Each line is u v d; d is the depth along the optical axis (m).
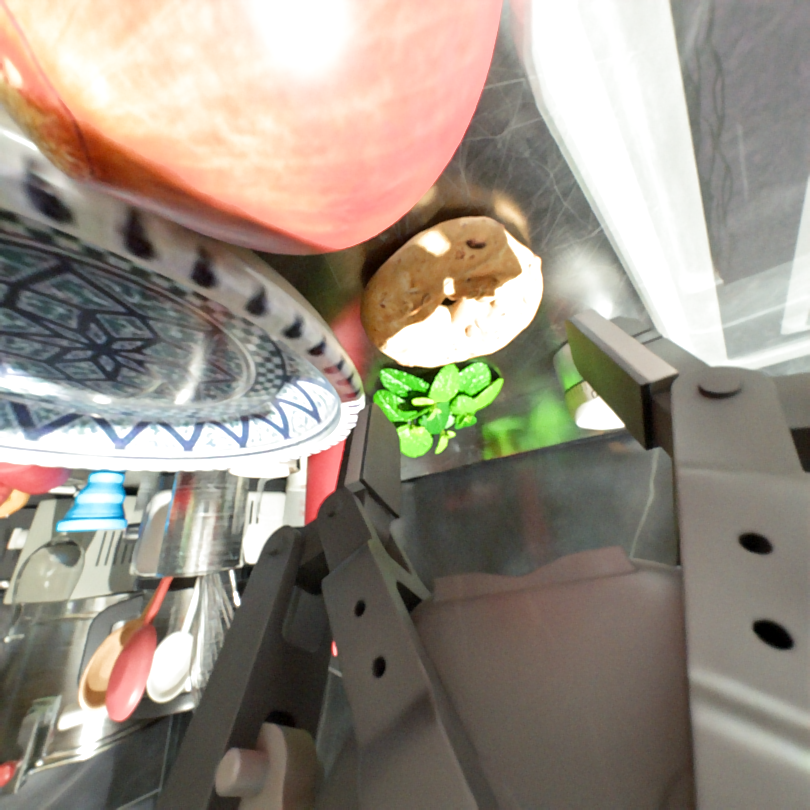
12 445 0.221
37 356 0.172
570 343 0.094
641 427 0.069
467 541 0.356
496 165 0.111
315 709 0.068
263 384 0.214
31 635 0.604
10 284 0.123
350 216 0.052
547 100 0.094
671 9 0.079
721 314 0.207
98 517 0.489
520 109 0.096
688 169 0.116
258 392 0.226
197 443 0.282
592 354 0.080
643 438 0.070
